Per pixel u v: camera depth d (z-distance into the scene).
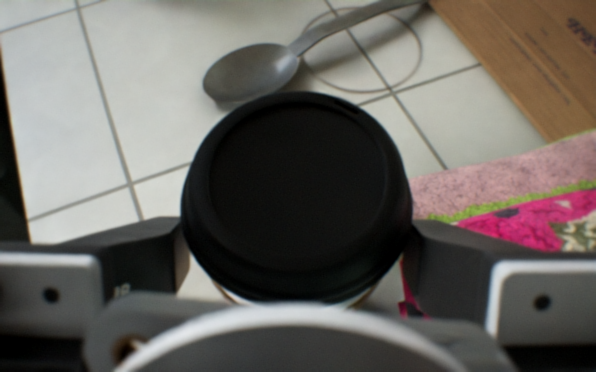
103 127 0.287
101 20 0.333
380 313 0.230
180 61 0.312
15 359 0.078
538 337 0.084
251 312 0.058
